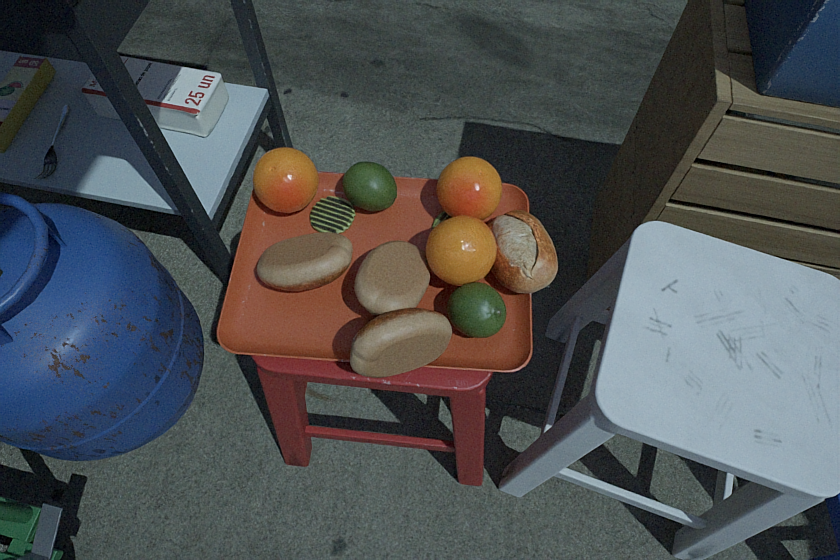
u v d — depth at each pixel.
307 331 0.664
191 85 1.031
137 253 0.840
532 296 1.195
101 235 0.802
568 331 1.075
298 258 0.642
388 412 1.077
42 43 0.646
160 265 0.912
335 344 0.657
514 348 0.655
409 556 0.961
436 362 0.643
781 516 0.682
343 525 0.983
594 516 0.994
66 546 0.959
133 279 0.803
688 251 0.725
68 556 0.951
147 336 0.811
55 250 0.761
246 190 1.314
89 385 0.752
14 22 0.625
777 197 0.762
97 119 1.083
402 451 1.044
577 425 0.690
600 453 1.045
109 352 0.760
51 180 1.014
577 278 1.216
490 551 0.966
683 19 0.839
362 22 1.591
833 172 0.701
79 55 0.652
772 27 0.635
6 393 0.702
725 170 0.743
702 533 0.843
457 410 0.716
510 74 1.500
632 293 0.696
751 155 0.707
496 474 1.026
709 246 0.729
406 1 1.636
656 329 0.674
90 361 0.742
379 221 0.737
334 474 1.023
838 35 0.566
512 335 0.665
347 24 1.586
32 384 0.708
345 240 0.664
